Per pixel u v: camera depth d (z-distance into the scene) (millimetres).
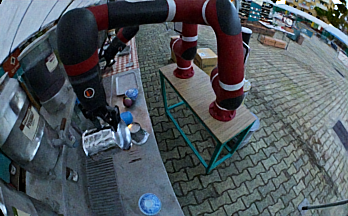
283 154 1578
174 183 1318
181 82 1221
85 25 155
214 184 1331
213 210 1133
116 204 500
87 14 151
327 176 1250
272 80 2762
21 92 180
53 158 314
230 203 1184
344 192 953
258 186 1305
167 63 2900
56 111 502
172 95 2217
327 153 1528
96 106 271
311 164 1435
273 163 1496
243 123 952
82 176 573
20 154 147
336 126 1931
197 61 1893
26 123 194
